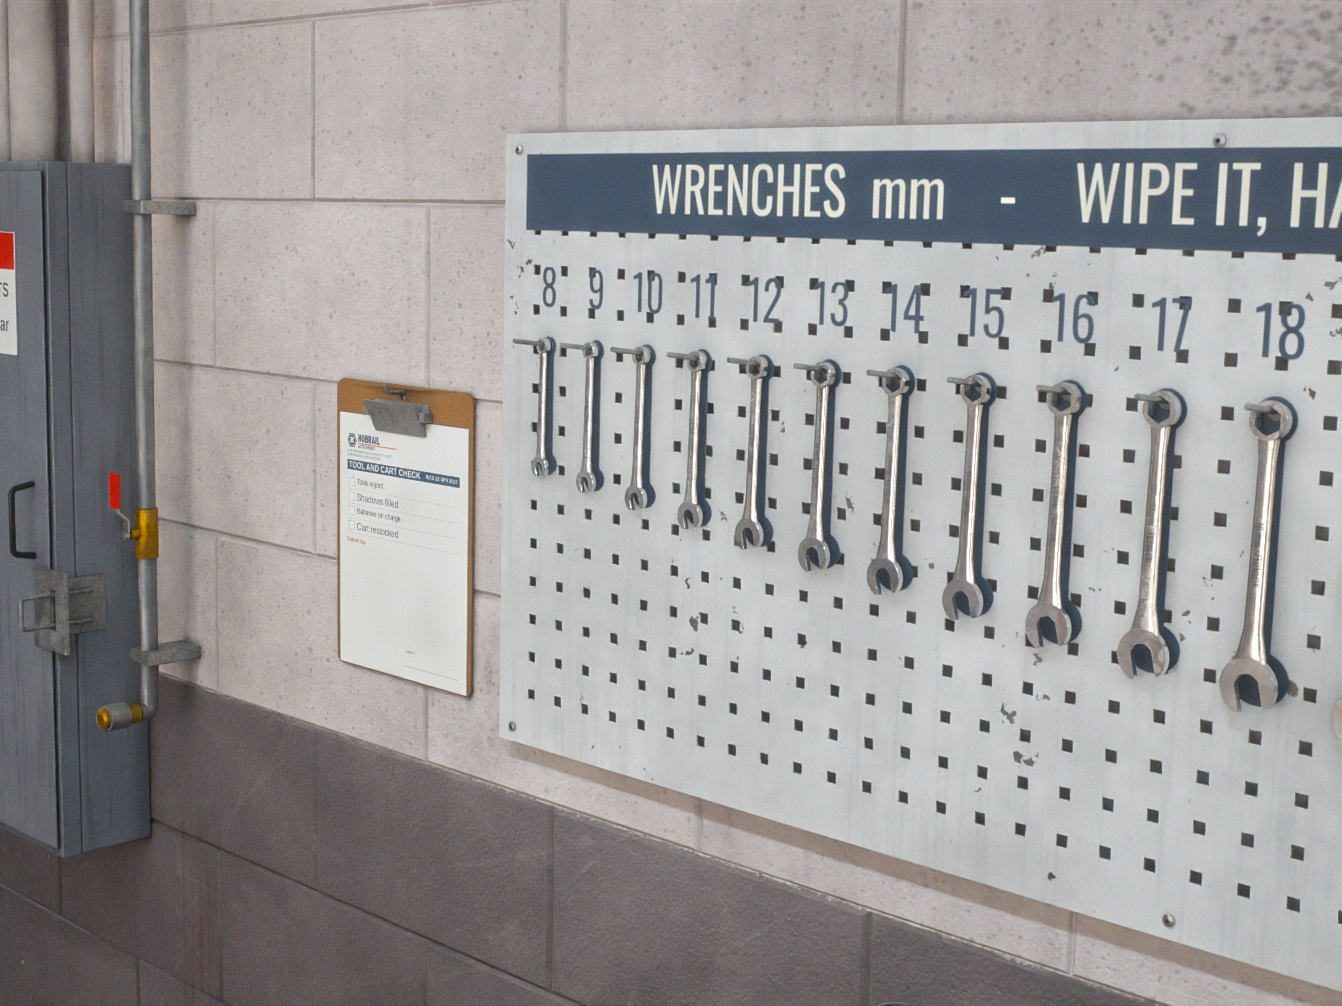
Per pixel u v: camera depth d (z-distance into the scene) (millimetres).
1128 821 1414
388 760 2076
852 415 1561
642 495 1719
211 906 2356
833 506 1583
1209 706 1359
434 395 1958
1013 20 1445
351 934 2155
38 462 2290
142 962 2491
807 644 1616
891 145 1509
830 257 1562
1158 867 1400
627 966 1840
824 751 1614
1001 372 1457
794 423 1604
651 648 1747
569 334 1785
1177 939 1394
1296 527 1302
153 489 2256
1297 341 1289
